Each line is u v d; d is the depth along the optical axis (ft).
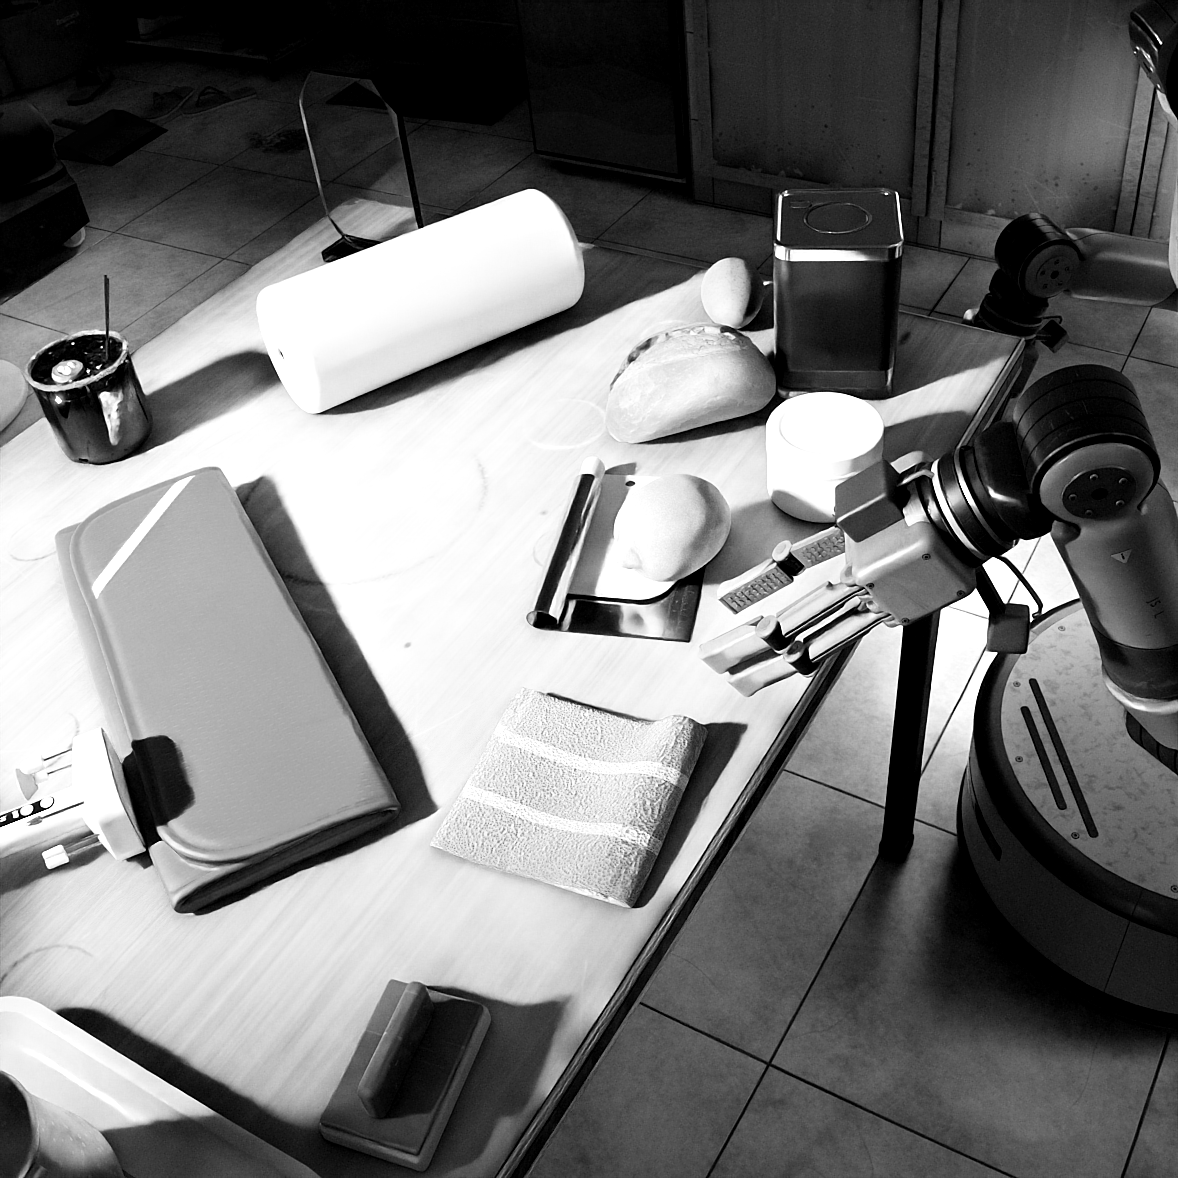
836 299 3.455
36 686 3.110
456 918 2.527
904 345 3.866
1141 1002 4.484
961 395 3.655
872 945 5.130
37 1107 1.916
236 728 2.815
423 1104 2.172
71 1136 1.973
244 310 4.377
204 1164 2.171
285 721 2.829
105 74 13.203
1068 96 7.873
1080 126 7.952
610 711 2.894
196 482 3.480
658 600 3.139
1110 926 4.317
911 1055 4.767
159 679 2.940
